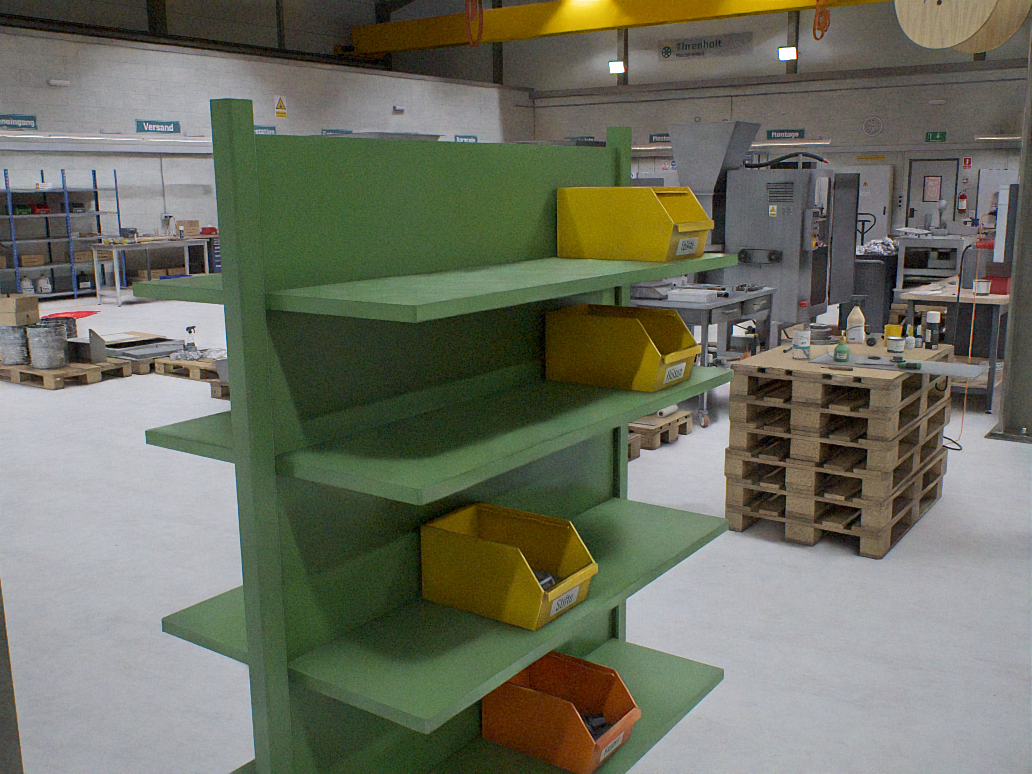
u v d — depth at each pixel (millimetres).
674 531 1945
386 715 1316
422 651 1460
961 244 10048
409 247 1546
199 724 3422
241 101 1246
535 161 1793
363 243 1465
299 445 1405
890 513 4859
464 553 1576
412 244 1551
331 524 1473
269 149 1307
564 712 1710
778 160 9544
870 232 21986
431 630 1528
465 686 1358
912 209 21703
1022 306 6966
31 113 15778
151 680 3728
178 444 1474
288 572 1414
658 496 5823
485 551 1551
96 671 3800
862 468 4802
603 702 1841
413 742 1686
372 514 1543
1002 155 20533
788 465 4990
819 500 4929
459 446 1409
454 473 1279
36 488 6093
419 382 1600
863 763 3156
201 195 18500
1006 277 7894
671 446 6904
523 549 1693
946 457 5674
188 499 5853
